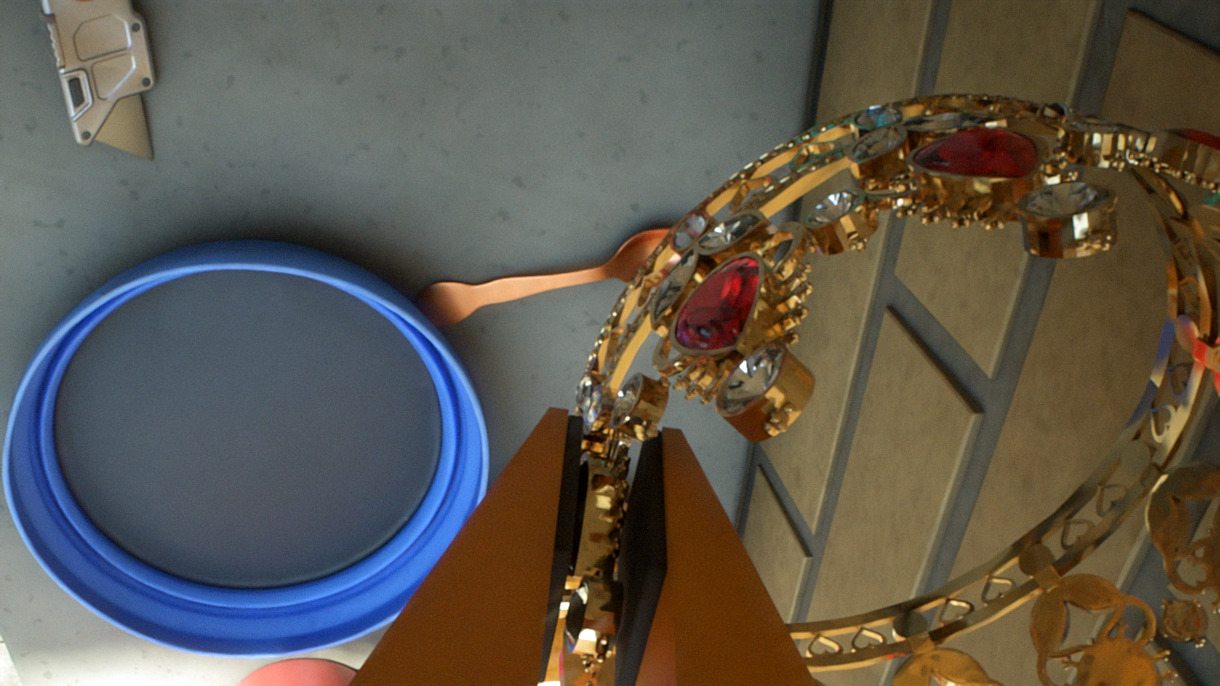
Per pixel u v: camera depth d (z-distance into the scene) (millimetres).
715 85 348
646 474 125
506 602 99
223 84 327
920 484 327
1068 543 256
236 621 472
